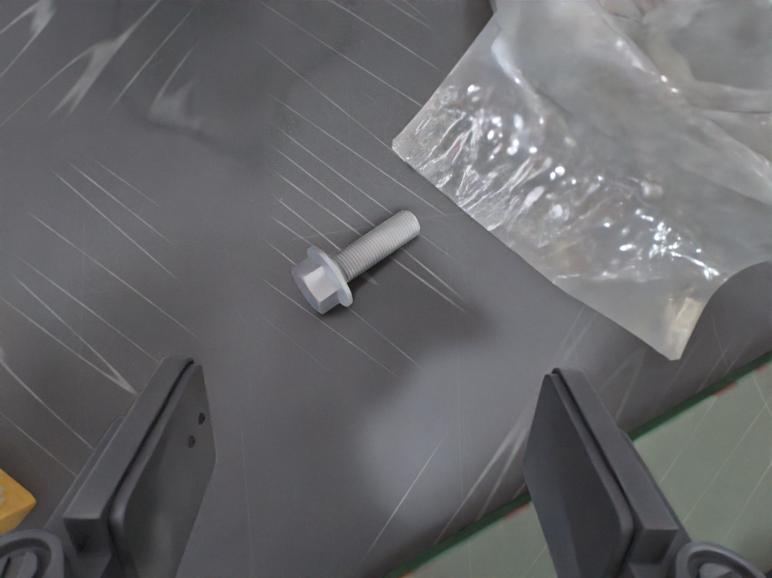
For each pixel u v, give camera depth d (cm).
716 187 17.6
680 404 19.2
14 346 19.5
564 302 20.2
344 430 19.3
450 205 20.7
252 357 19.6
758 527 17.8
